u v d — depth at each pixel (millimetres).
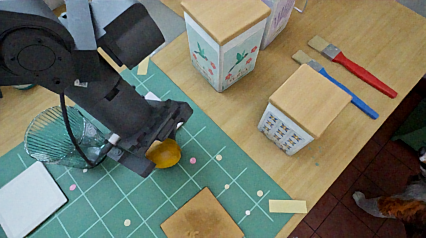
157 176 378
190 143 399
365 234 1040
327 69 458
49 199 360
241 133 408
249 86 445
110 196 367
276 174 380
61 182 376
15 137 410
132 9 203
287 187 372
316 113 293
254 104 430
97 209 359
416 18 506
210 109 427
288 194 368
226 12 321
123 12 199
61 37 163
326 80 312
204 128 409
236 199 363
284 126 328
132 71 458
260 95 437
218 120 418
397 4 522
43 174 375
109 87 232
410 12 512
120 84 244
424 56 467
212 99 435
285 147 375
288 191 369
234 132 409
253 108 427
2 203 358
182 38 492
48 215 352
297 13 516
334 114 292
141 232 346
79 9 194
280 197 363
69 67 177
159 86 444
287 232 347
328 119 290
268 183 372
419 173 798
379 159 1170
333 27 499
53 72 171
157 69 459
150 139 252
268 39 455
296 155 392
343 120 415
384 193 1107
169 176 378
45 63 162
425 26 497
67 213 358
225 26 311
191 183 373
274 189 368
